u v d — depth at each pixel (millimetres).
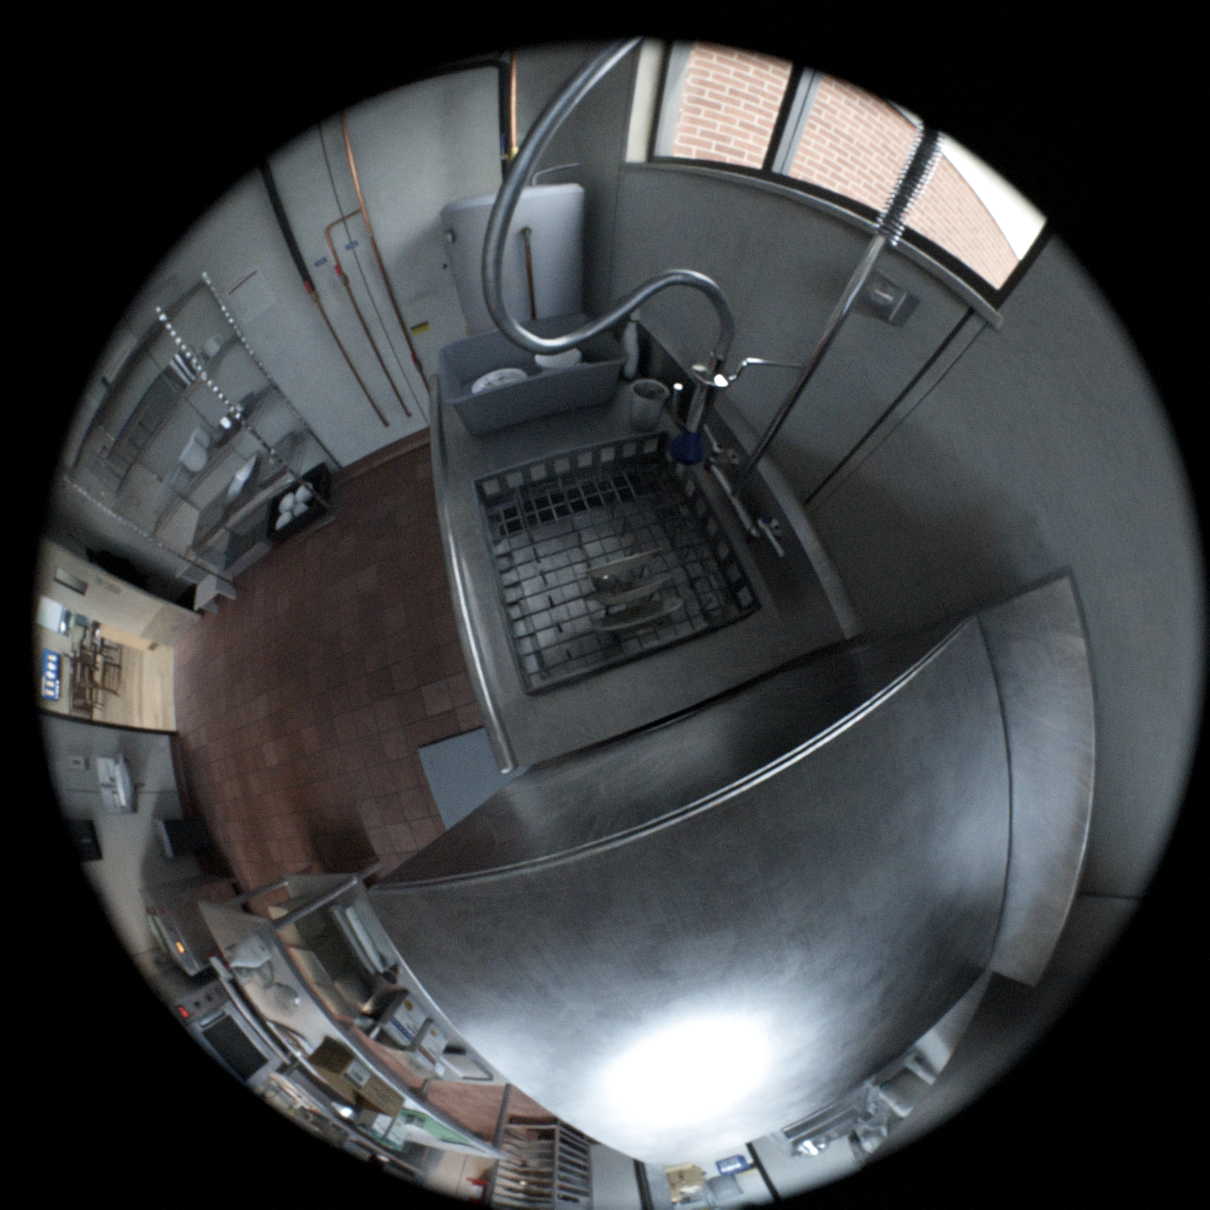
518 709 662
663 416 892
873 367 311
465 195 465
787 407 417
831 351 362
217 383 492
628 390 914
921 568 387
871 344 288
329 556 1584
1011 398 136
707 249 423
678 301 629
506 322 197
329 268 467
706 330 610
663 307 699
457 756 1398
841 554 558
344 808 1253
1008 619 191
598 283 943
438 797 1334
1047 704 144
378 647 1490
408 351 1157
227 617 1396
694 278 191
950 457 268
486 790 1373
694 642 725
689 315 628
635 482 889
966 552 297
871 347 292
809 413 484
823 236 209
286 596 1496
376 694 1432
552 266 706
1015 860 148
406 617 1544
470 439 824
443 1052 628
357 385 1164
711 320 573
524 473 727
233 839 990
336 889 809
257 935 311
